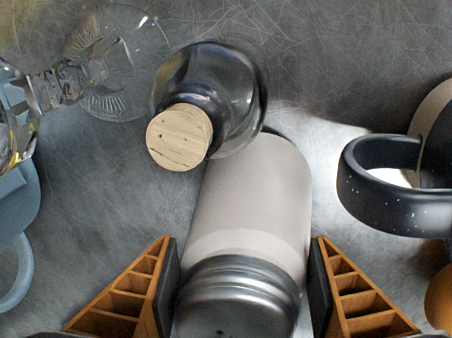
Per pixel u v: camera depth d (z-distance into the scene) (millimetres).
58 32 180
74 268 254
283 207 129
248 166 150
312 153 187
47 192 228
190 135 83
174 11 168
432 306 179
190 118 81
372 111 172
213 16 166
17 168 190
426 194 99
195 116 83
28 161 207
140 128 197
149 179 209
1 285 289
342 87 170
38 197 218
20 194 196
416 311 221
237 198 130
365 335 85
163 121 83
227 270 102
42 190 228
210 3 163
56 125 205
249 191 133
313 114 178
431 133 137
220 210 127
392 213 104
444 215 99
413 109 167
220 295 94
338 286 99
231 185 139
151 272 113
